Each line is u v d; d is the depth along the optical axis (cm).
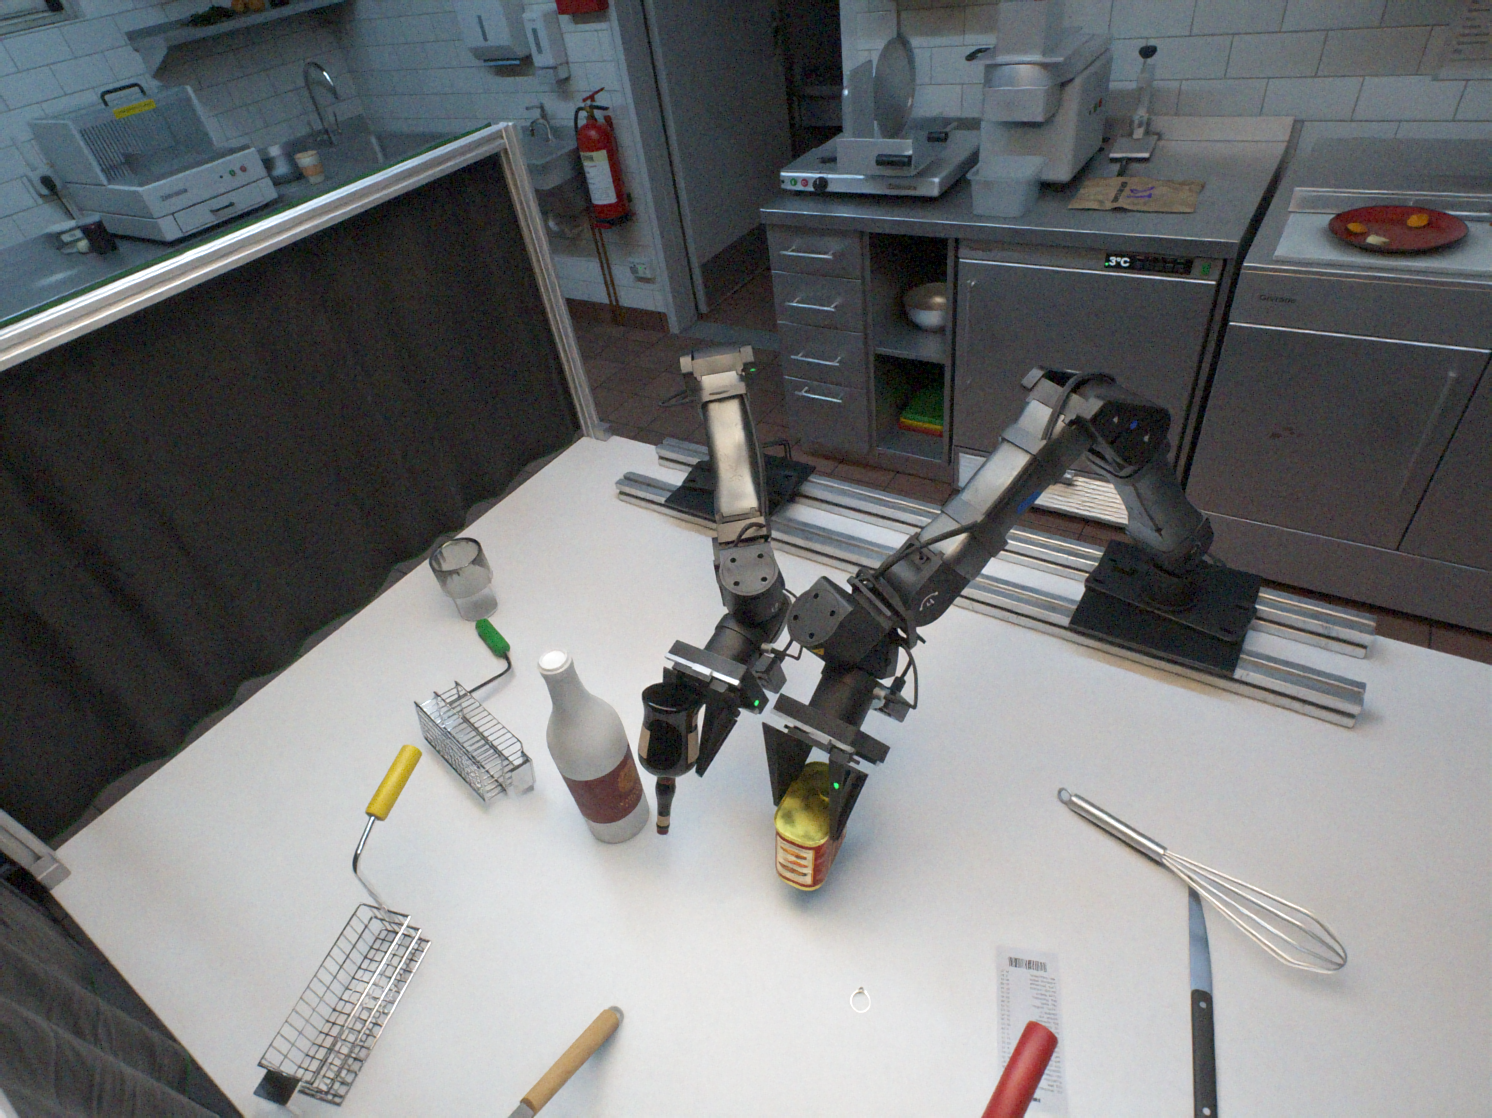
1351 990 75.2
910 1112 72.9
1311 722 96.2
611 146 330.6
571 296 410.8
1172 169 215.0
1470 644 196.6
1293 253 172.2
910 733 103.0
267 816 107.6
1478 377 165.1
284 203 325.8
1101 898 84.5
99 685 108.1
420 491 143.5
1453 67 195.3
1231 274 186.0
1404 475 179.2
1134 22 223.3
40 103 311.1
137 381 103.6
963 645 112.6
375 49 382.0
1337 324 172.8
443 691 120.1
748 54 372.9
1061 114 202.4
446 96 375.6
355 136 410.1
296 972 90.9
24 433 94.8
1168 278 192.0
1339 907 80.6
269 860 102.4
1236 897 82.7
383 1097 80.0
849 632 76.9
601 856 96.3
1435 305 161.9
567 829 99.7
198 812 109.7
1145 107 224.9
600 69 322.9
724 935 87.2
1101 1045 74.7
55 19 313.1
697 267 383.9
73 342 97.0
